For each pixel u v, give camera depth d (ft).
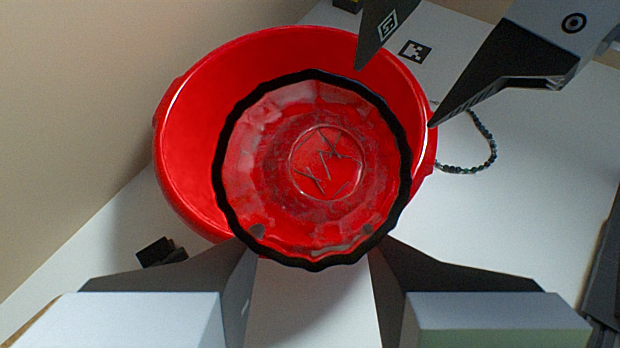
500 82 0.540
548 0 0.442
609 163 1.774
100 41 1.353
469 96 0.533
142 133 1.771
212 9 1.746
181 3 1.576
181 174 1.469
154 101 1.732
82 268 1.638
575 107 1.963
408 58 2.223
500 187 1.738
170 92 1.563
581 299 1.460
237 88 1.886
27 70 1.192
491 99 2.022
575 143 1.844
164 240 1.585
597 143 1.837
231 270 0.299
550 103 1.986
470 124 1.940
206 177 1.761
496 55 0.492
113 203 1.804
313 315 1.483
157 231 1.713
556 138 1.866
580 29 0.423
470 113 1.959
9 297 1.586
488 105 2.001
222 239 1.205
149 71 1.616
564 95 2.010
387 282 0.319
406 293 0.256
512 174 1.771
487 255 1.572
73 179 1.565
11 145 1.271
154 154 1.401
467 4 2.342
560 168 1.774
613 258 1.424
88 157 1.573
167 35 1.599
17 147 1.292
